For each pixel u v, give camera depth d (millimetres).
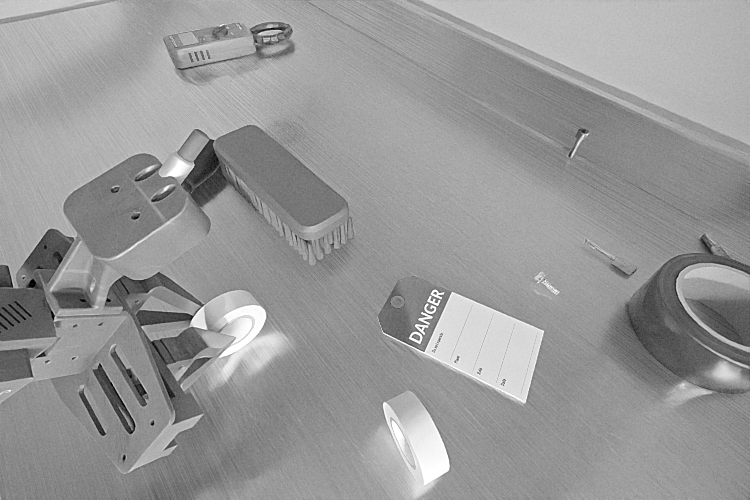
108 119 546
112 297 207
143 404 202
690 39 410
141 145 512
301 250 400
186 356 239
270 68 645
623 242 424
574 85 476
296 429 300
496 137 539
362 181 478
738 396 324
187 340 246
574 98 483
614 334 356
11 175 471
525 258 408
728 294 357
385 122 557
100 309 195
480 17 578
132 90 593
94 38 693
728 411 316
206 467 284
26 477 279
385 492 276
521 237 426
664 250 418
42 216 431
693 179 428
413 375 328
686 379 328
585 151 505
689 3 398
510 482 281
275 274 389
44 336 173
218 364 331
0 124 532
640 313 350
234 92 597
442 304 369
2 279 177
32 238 412
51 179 468
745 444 302
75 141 514
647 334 341
